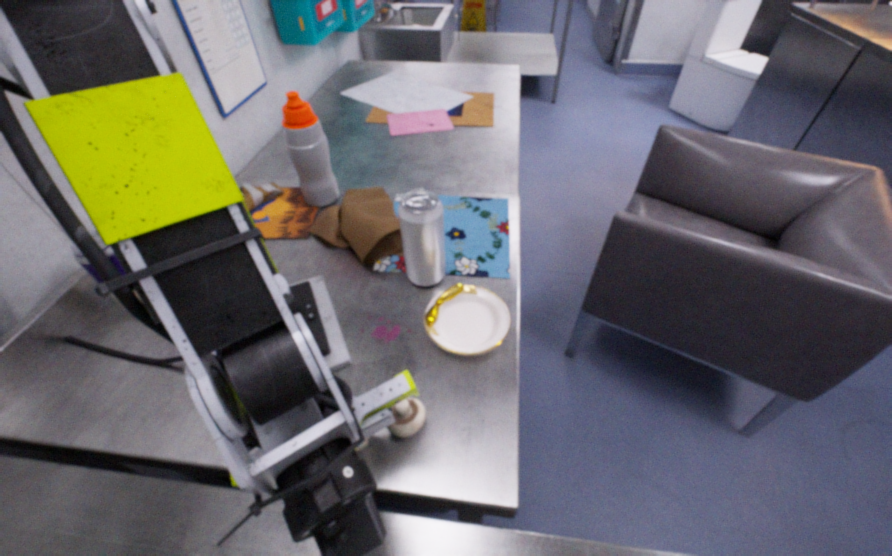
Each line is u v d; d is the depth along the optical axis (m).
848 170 1.263
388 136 1.088
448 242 0.726
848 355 0.986
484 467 0.449
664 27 3.531
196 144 0.217
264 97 1.091
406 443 0.469
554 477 1.284
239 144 1.003
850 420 1.408
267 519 0.425
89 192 0.197
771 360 1.110
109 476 0.458
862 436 1.368
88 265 0.529
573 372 1.555
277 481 0.262
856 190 1.199
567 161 2.709
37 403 0.510
